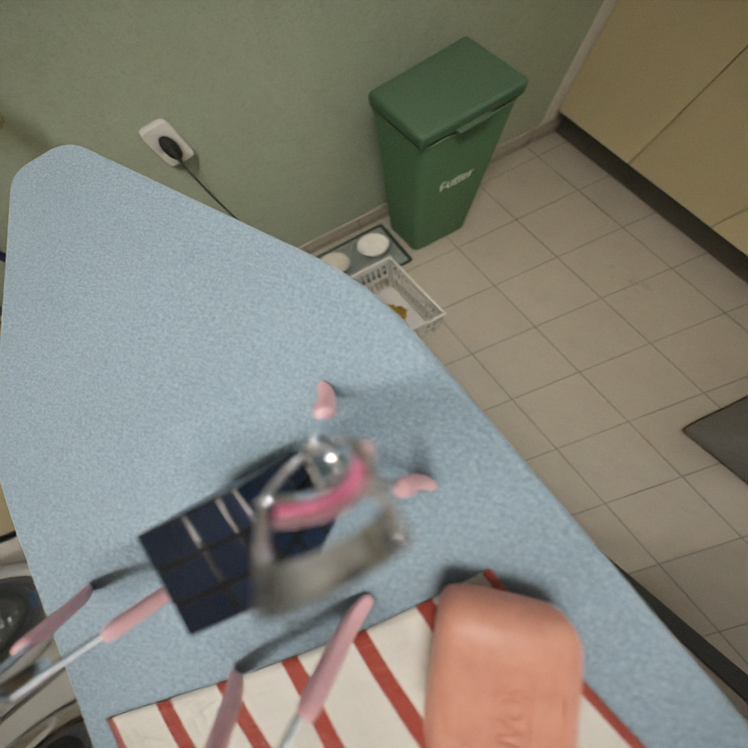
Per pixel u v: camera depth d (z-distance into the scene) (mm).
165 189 197
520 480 132
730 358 853
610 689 115
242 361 166
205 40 464
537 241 1003
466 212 954
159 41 444
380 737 126
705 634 775
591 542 127
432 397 144
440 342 1013
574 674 97
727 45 595
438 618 114
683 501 825
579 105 888
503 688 97
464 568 131
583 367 920
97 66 443
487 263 1023
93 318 191
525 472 133
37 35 393
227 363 168
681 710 111
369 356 153
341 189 895
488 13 594
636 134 818
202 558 95
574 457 889
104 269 195
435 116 566
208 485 159
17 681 96
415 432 143
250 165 698
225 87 533
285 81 562
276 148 684
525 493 131
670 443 850
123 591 159
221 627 147
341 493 62
